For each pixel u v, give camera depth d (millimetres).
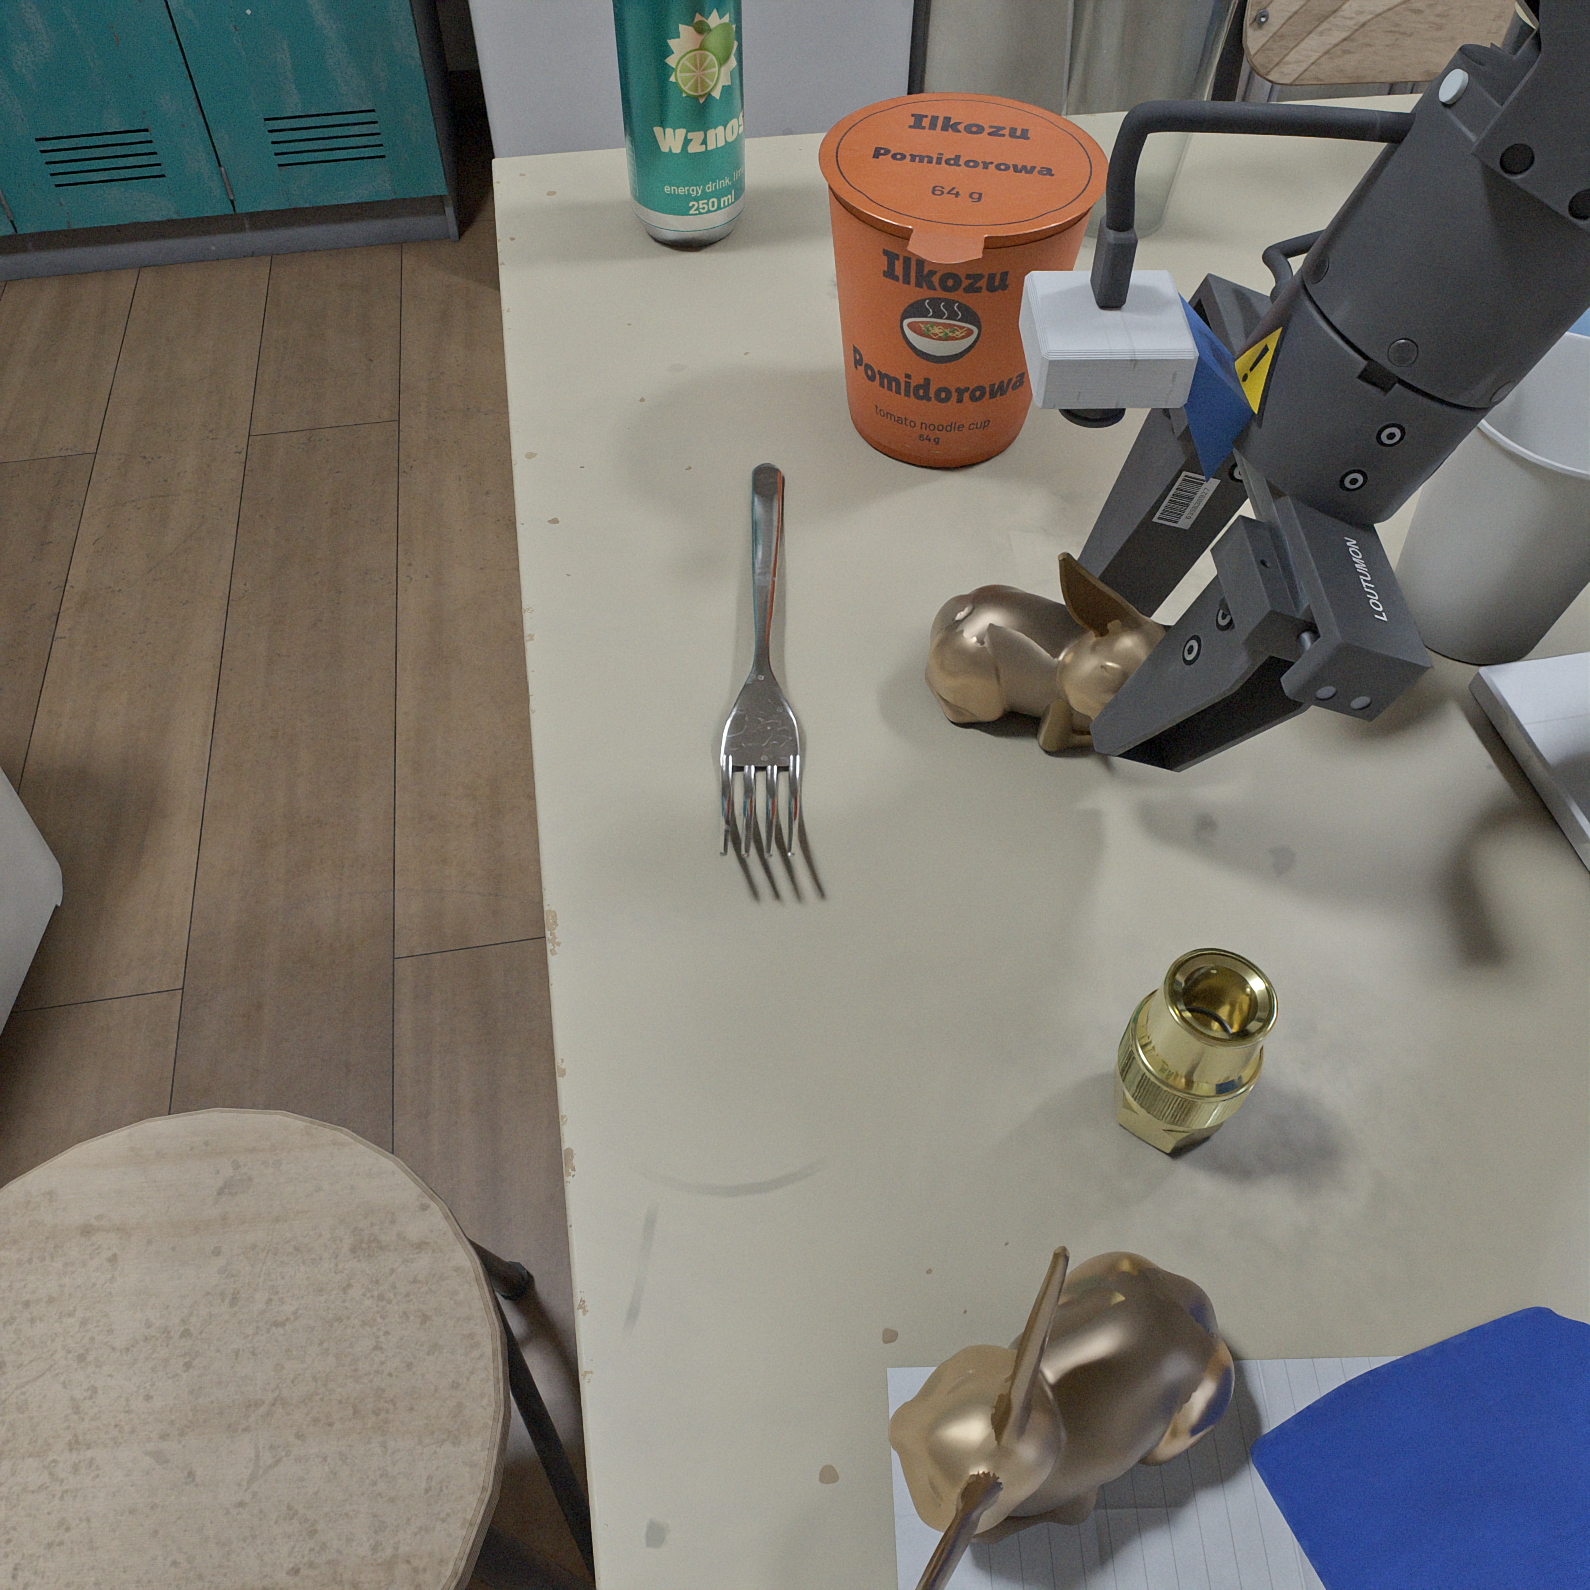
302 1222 615
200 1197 621
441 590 1523
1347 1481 298
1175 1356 280
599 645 456
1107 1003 374
